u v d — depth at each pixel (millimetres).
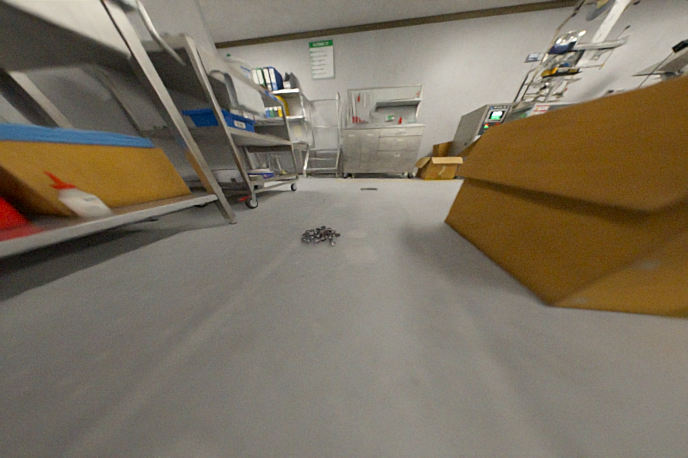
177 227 772
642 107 224
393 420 190
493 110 1804
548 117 347
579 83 2232
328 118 2846
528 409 196
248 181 926
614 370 230
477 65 2240
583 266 279
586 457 164
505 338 273
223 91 968
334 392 213
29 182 366
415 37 2149
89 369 242
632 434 177
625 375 224
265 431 184
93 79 680
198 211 1019
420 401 204
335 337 280
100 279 432
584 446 170
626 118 235
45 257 540
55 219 402
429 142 2893
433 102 2542
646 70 1897
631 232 232
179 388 220
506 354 251
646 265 230
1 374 238
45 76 580
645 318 302
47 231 330
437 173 2236
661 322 294
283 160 3421
